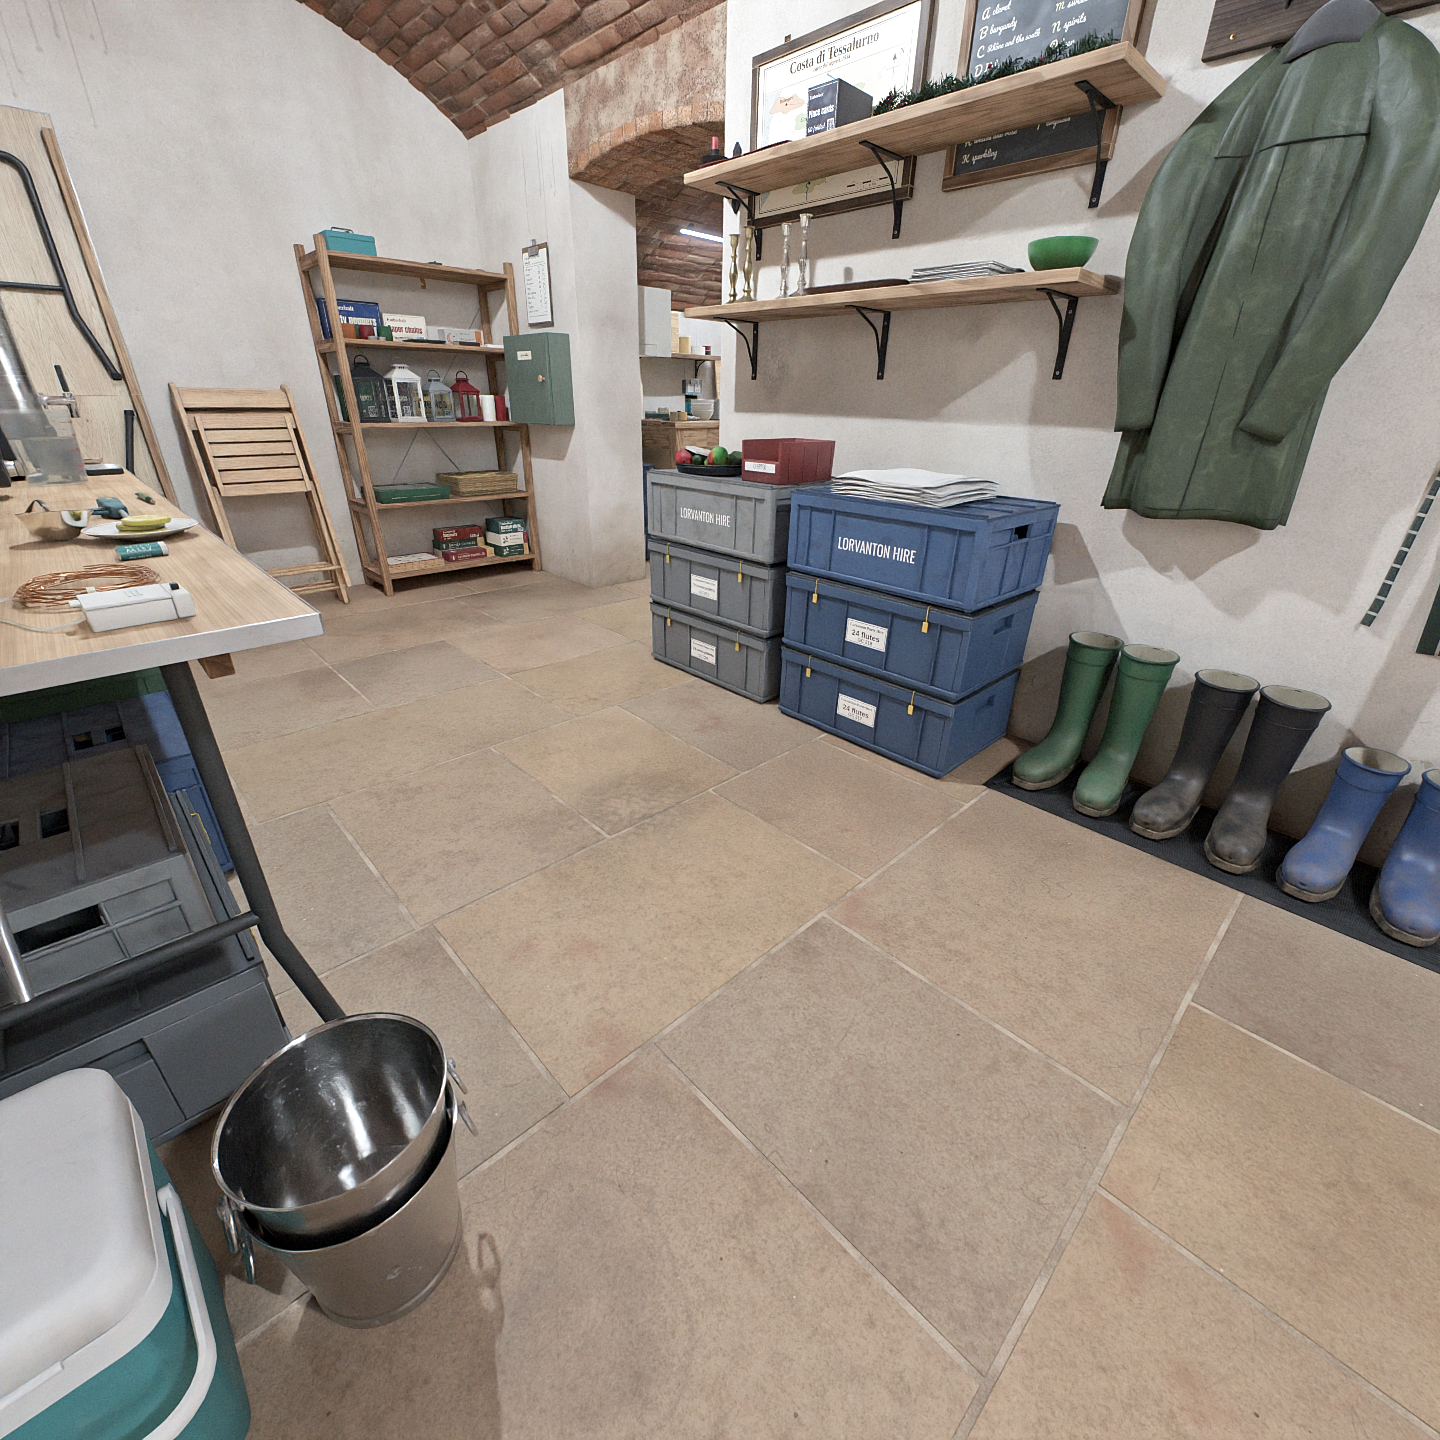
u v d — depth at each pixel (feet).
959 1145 3.052
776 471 6.540
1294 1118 3.188
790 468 6.595
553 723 6.902
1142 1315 2.481
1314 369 4.143
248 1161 2.222
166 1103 2.901
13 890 2.596
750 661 7.340
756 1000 3.773
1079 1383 2.303
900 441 6.792
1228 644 5.288
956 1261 2.634
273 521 10.510
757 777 5.995
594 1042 3.505
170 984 2.849
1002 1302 2.514
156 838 2.918
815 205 6.640
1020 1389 2.287
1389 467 4.357
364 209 9.970
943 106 4.899
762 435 8.048
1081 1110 3.213
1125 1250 2.675
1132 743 5.604
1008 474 6.124
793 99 6.478
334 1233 2.053
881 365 6.678
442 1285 2.527
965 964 4.044
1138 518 5.481
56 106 7.659
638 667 8.366
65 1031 2.626
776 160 6.053
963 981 3.924
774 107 6.643
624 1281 2.553
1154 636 5.651
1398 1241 2.712
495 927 4.246
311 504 10.302
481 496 11.573
